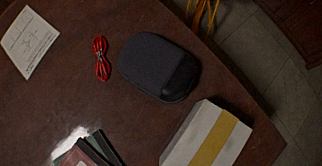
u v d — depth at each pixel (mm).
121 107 501
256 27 1583
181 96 471
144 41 483
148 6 573
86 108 495
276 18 1479
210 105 404
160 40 486
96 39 541
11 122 467
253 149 488
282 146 491
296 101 1443
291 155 1330
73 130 479
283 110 1420
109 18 558
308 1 1028
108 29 549
